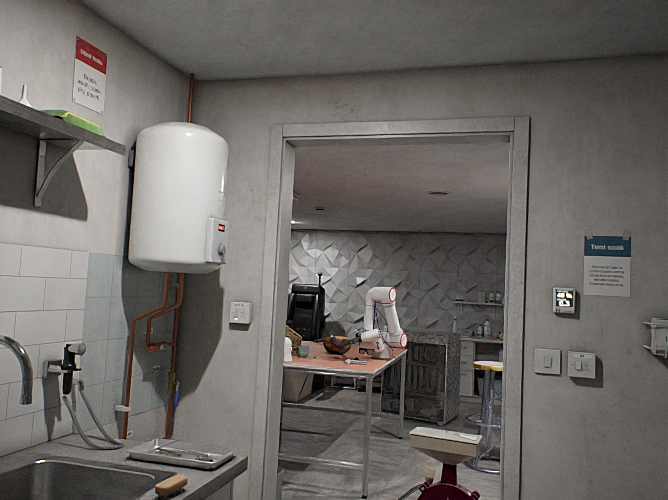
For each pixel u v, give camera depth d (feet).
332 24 6.352
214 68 7.841
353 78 7.746
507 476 6.815
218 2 5.998
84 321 6.351
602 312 6.705
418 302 27.470
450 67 7.388
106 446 5.674
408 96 7.521
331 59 7.318
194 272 6.798
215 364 7.981
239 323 7.930
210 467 5.185
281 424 19.426
